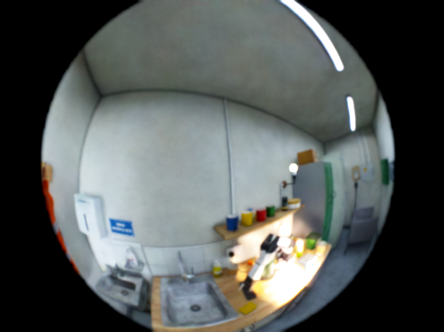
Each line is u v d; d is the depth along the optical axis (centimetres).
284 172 112.4
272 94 89.4
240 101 104.5
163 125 73.9
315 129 150.0
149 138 68.5
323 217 67.8
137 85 62.9
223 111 96.3
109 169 52.5
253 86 82.0
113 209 48.4
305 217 89.8
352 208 104.3
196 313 21.0
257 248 81.4
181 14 16.0
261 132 109.4
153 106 73.0
